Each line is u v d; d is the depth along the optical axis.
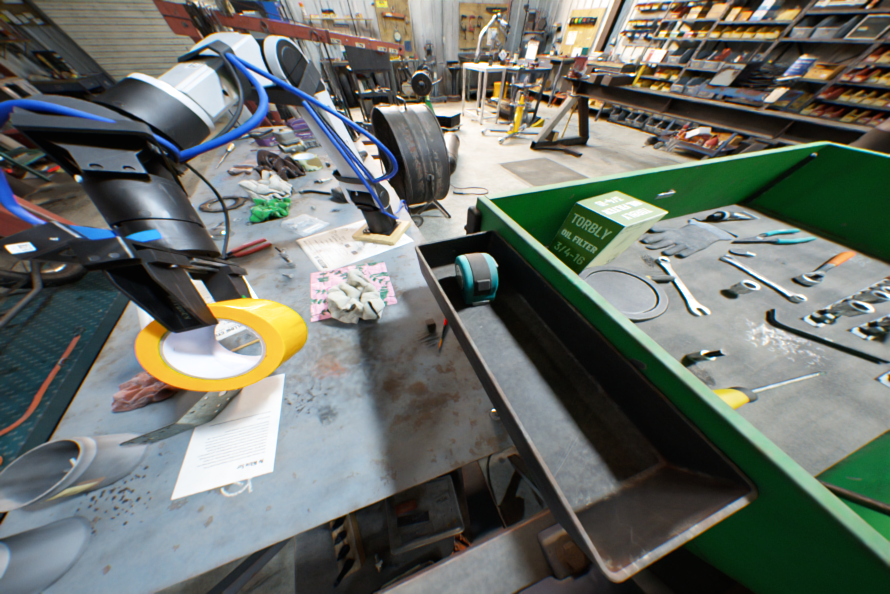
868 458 0.245
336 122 0.387
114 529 0.281
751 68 2.604
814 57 2.511
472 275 0.260
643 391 0.187
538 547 0.263
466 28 4.963
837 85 2.587
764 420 0.278
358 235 0.651
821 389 0.302
